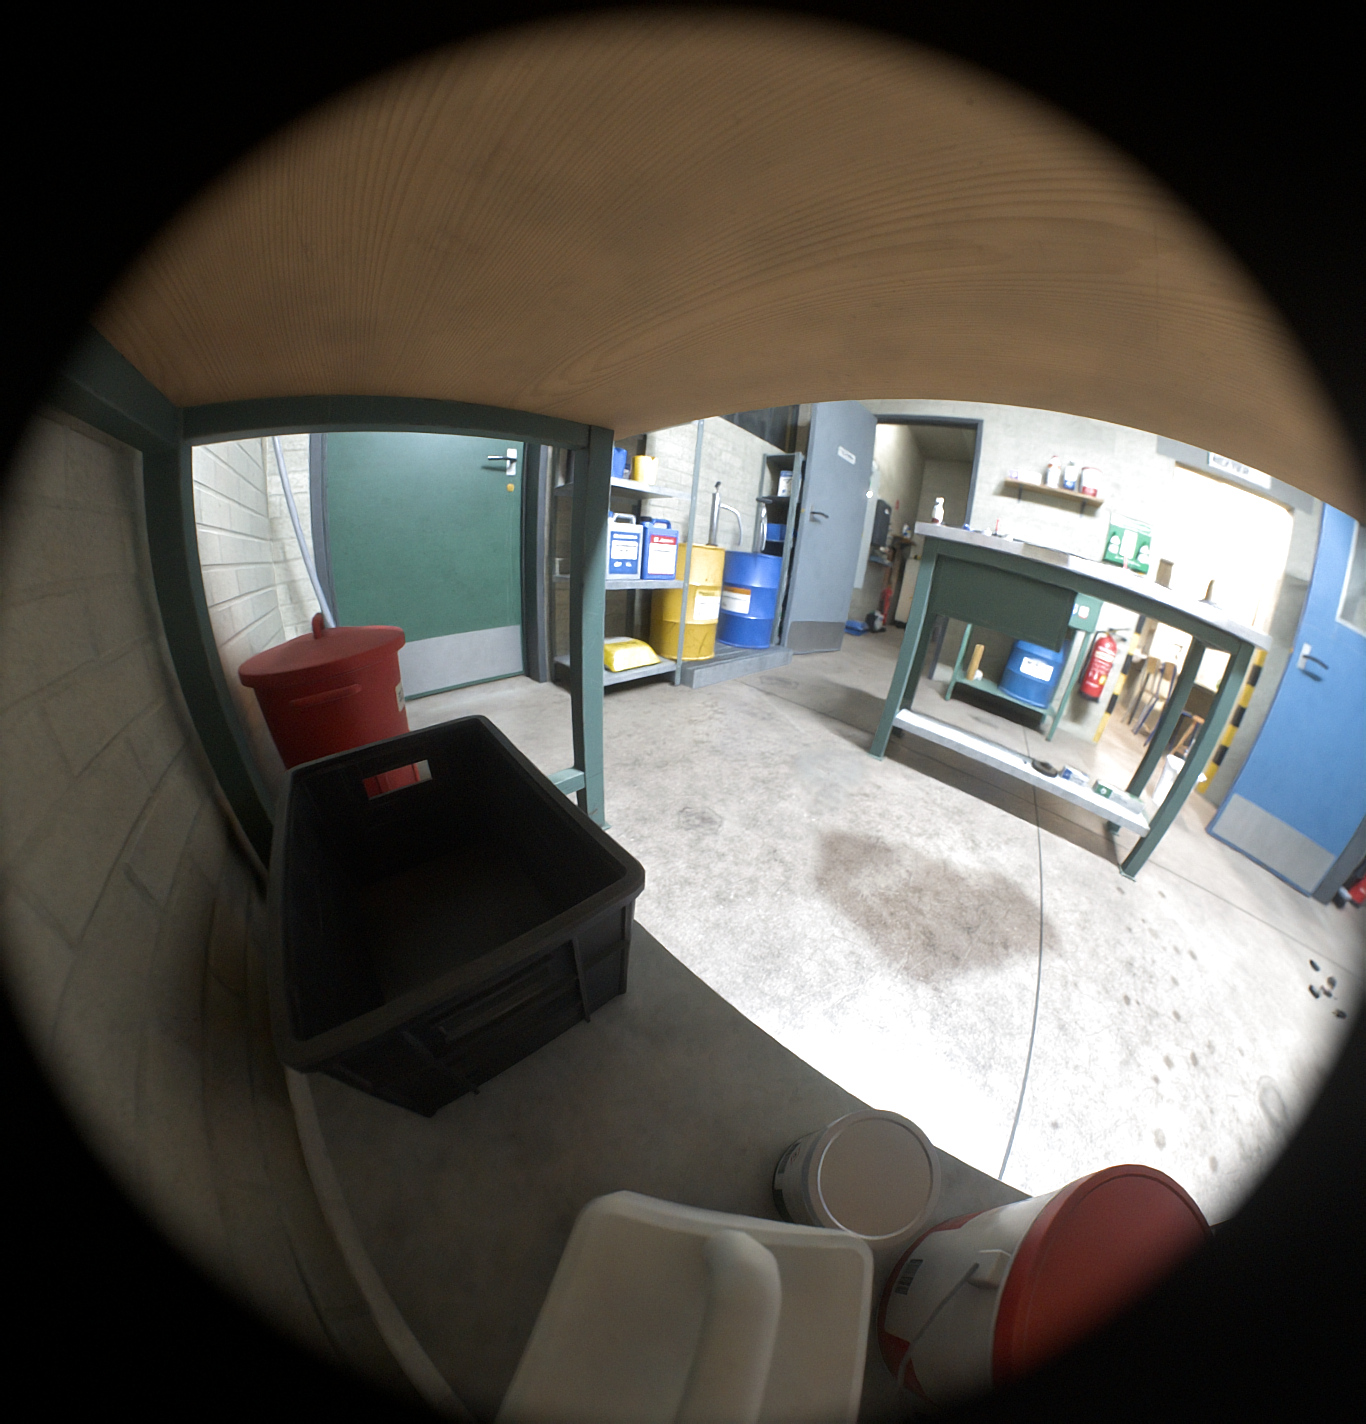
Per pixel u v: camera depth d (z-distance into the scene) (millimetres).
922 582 1089
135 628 161
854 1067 432
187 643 226
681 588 1807
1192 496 1760
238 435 193
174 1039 88
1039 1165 218
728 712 1653
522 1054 288
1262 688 836
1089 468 1330
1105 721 1778
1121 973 471
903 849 914
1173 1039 284
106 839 96
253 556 584
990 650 2304
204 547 319
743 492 2268
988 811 1090
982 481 1955
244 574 523
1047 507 1701
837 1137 182
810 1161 168
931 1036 462
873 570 4499
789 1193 170
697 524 2108
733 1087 294
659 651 1992
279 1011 124
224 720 286
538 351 265
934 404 1950
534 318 207
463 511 1323
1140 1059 289
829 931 681
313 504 801
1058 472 1497
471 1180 175
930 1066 414
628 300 192
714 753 1312
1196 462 816
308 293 92
